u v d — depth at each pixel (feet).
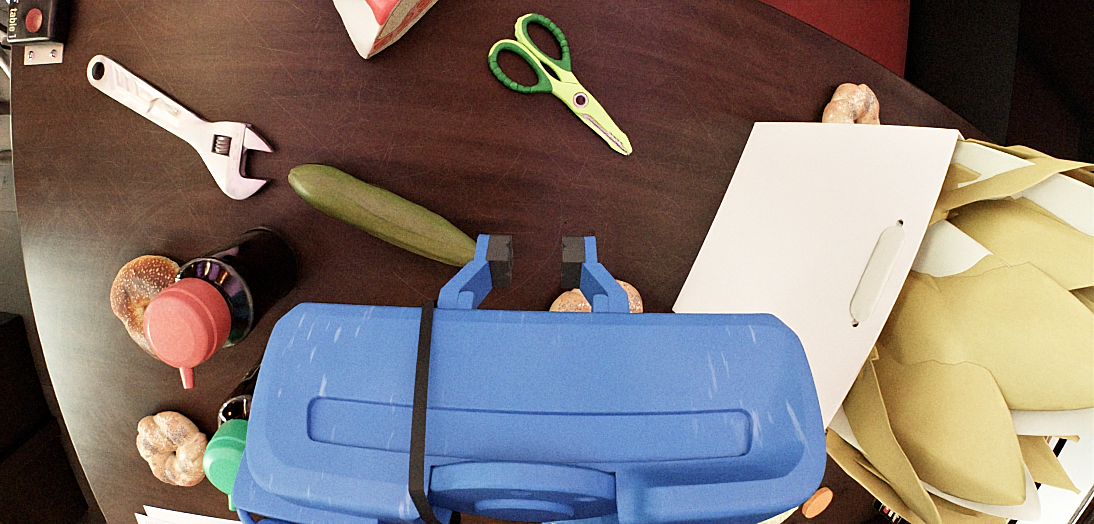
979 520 0.499
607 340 0.467
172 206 0.931
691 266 1.316
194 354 0.607
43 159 0.775
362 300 1.130
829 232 0.856
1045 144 1.521
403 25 0.898
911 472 0.545
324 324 0.477
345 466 0.372
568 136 1.121
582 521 1.357
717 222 1.266
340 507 0.354
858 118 1.251
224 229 0.987
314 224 1.043
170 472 1.047
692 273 1.307
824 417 0.724
